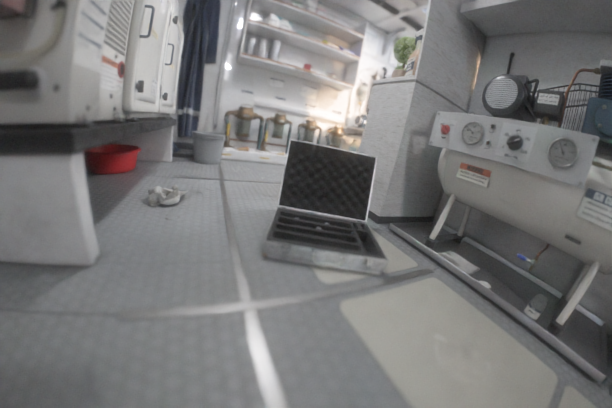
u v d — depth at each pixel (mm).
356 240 765
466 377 338
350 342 413
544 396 265
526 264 780
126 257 497
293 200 933
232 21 1695
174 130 1968
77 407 171
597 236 348
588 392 238
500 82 602
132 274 450
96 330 292
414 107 915
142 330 330
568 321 479
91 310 324
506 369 348
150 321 354
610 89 323
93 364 238
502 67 833
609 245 317
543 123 512
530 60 697
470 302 587
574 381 279
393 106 993
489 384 317
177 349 320
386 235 993
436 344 423
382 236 973
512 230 854
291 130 2328
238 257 622
